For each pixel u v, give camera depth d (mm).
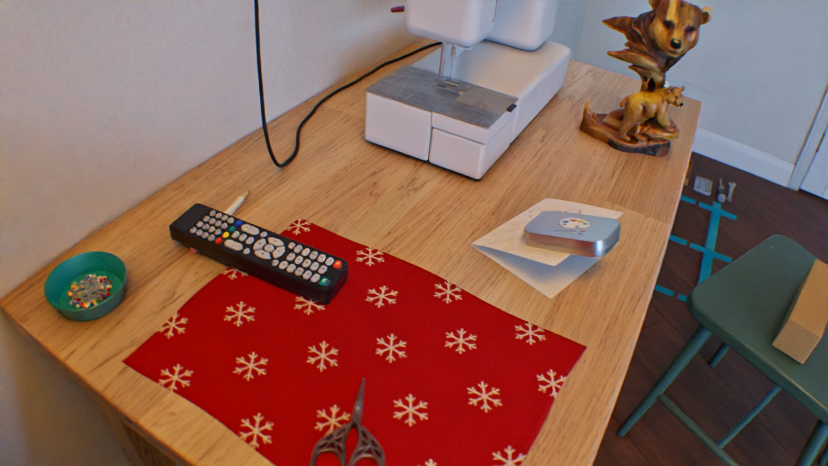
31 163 500
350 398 463
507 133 755
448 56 843
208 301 534
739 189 2224
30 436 596
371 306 547
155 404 440
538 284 586
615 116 859
